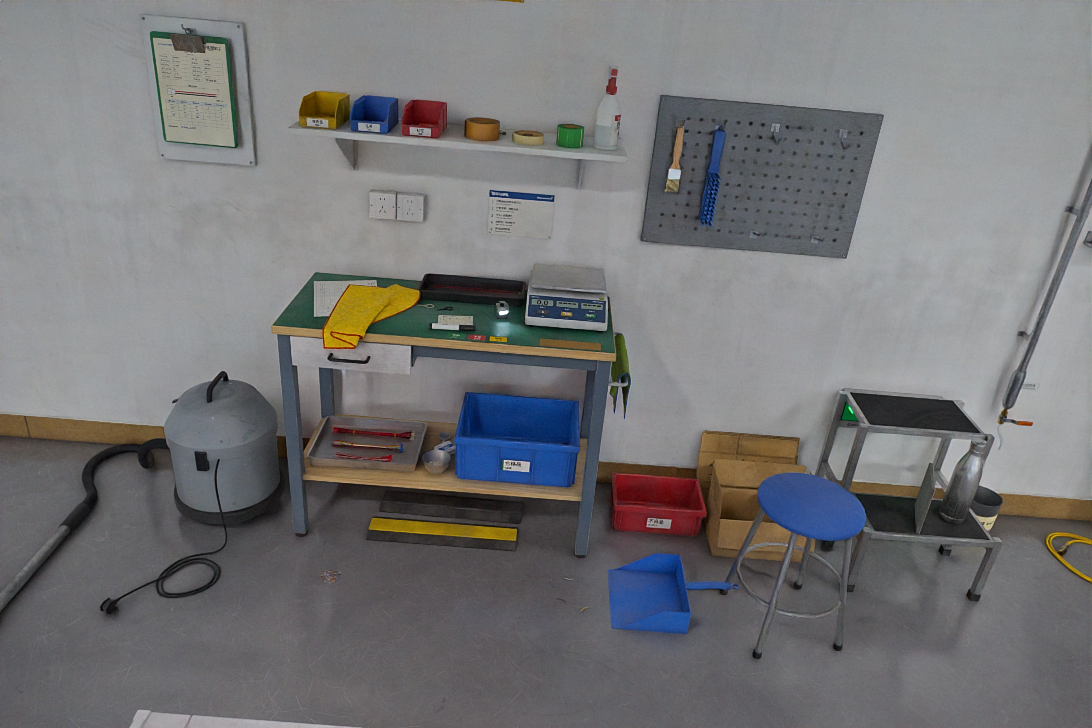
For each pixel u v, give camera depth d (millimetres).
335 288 2553
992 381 2826
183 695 2065
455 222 2604
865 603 2578
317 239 2641
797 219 2553
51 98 2453
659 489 2933
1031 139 2444
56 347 2846
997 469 2994
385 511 2795
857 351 2784
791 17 2303
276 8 2322
